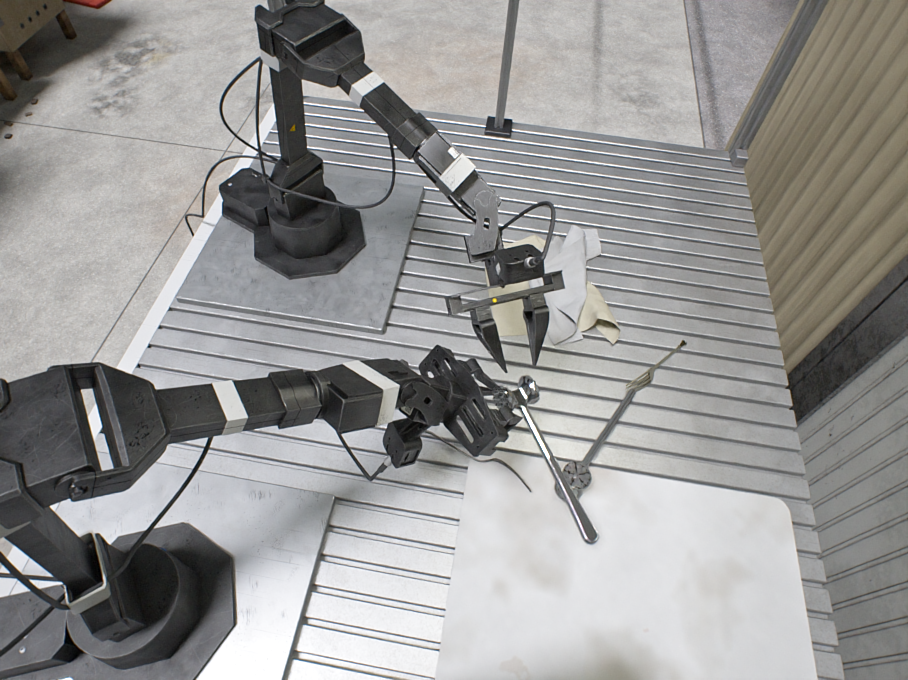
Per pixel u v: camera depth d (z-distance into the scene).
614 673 0.697
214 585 0.719
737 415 0.913
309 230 0.990
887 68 1.143
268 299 0.995
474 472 0.840
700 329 1.009
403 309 1.025
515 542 0.784
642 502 0.822
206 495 0.794
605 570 0.767
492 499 0.818
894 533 0.941
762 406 0.923
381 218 1.118
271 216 0.996
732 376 0.956
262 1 3.116
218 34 2.903
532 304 0.716
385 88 0.711
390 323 0.997
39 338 1.812
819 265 1.287
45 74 2.658
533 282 1.027
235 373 0.926
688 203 1.198
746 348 0.989
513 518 0.803
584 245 1.067
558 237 1.104
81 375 0.432
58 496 0.378
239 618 0.707
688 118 2.616
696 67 2.873
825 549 1.115
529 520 0.802
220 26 2.950
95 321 1.857
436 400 0.615
